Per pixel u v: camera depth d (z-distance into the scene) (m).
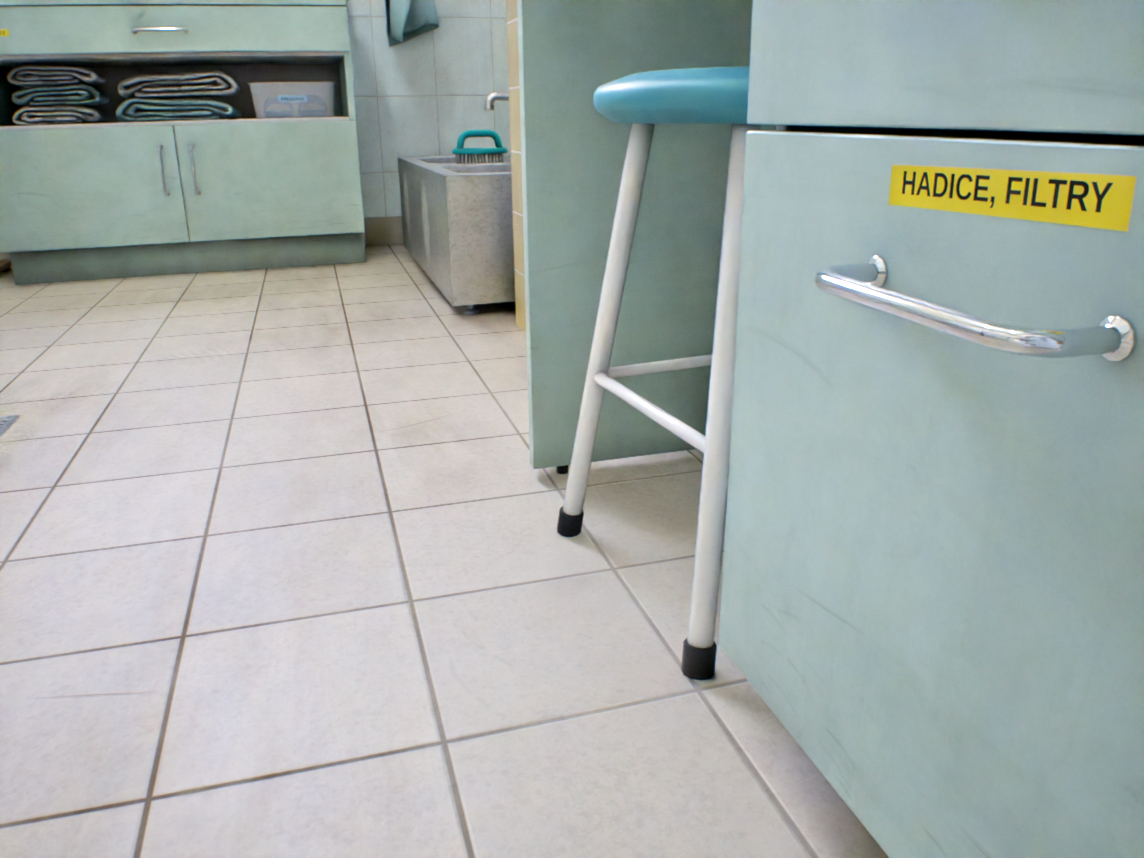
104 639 0.737
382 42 2.805
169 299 2.157
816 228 0.430
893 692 0.408
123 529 0.938
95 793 0.564
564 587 0.815
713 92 0.584
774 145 0.460
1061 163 0.284
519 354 1.611
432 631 0.747
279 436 1.211
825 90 0.409
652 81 0.618
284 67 2.732
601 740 0.614
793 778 0.575
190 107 2.429
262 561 0.868
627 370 0.860
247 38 2.315
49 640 0.735
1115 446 0.275
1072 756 0.305
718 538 0.659
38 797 0.560
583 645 0.725
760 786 0.568
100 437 1.214
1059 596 0.304
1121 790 0.285
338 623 0.760
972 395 0.337
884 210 0.377
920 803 0.395
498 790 0.568
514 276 1.905
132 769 0.586
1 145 2.225
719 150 0.994
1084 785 0.300
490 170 2.250
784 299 0.468
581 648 0.721
